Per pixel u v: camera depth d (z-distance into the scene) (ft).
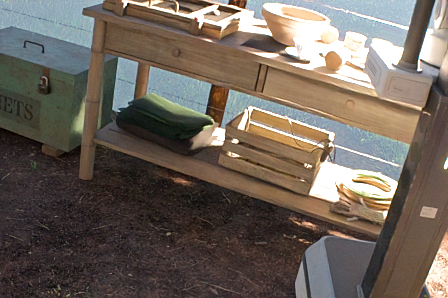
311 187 8.365
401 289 5.806
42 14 17.110
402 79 5.160
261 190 8.249
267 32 8.504
